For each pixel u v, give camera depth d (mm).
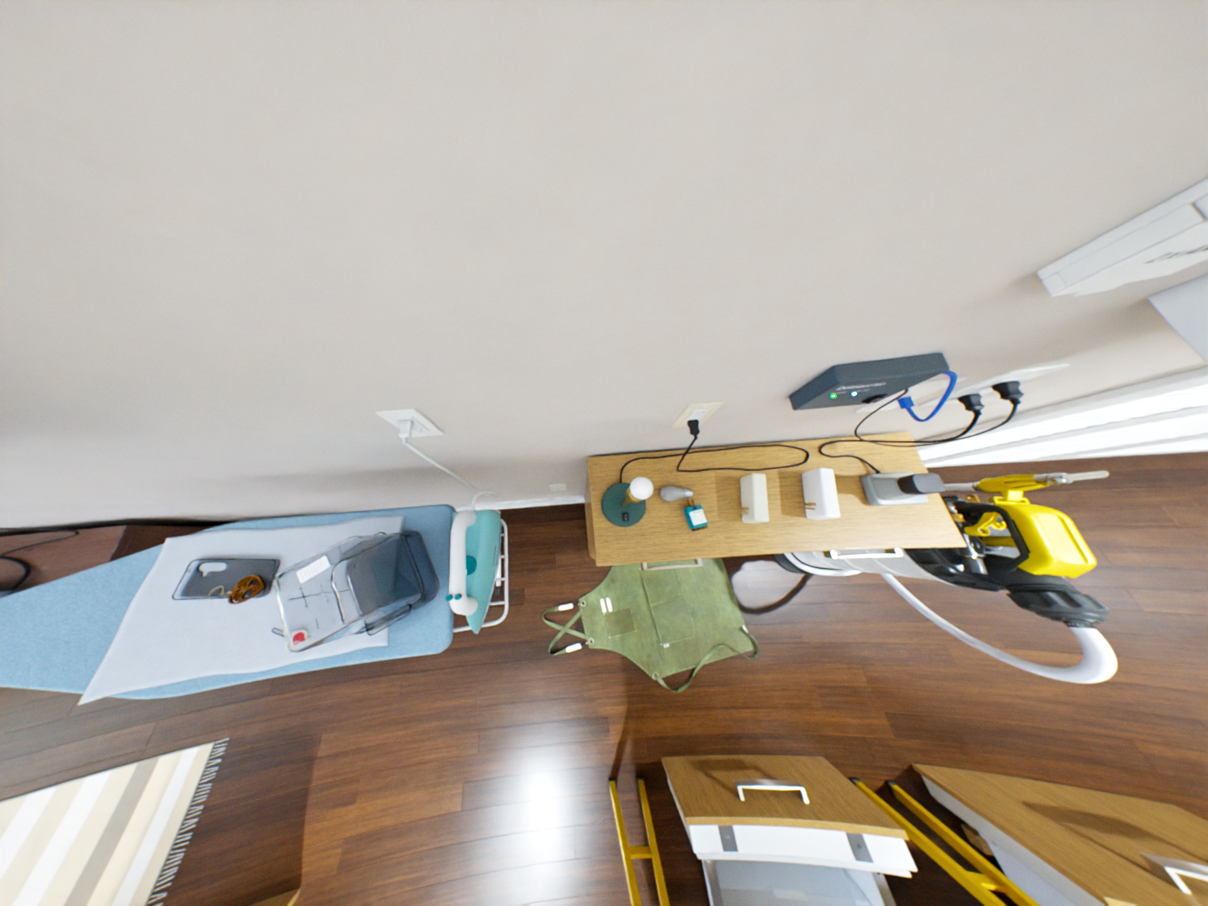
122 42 178
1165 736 1371
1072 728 1365
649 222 247
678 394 535
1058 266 351
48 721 1416
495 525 684
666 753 1315
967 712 1366
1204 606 1481
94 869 1297
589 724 1342
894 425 811
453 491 1188
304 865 1265
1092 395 733
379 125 191
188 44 175
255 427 546
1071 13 201
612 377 463
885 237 289
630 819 1266
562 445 753
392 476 910
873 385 497
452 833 1266
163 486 846
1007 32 199
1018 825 1138
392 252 256
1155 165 285
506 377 441
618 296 313
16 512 990
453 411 532
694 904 1216
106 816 1328
